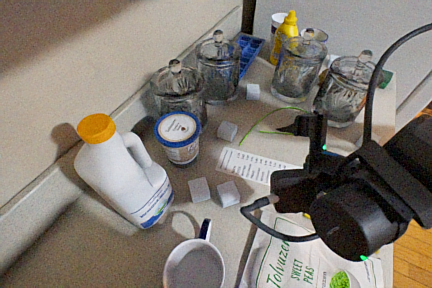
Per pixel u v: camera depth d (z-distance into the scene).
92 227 0.426
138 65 0.505
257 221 0.233
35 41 0.309
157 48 0.541
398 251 1.262
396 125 0.950
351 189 0.204
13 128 0.325
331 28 0.797
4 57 0.286
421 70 0.765
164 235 0.420
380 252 0.411
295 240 0.242
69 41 0.350
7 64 0.291
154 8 0.484
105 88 0.447
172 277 0.357
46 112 0.359
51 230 0.421
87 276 0.376
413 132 0.174
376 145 0.205
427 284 1.165
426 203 0.176
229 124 0.560
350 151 0.554
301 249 0.376
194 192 0.444
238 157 0.534
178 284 0.366
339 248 0.204
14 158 0.342
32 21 0.298
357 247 0.184
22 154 0.350
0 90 0.295
